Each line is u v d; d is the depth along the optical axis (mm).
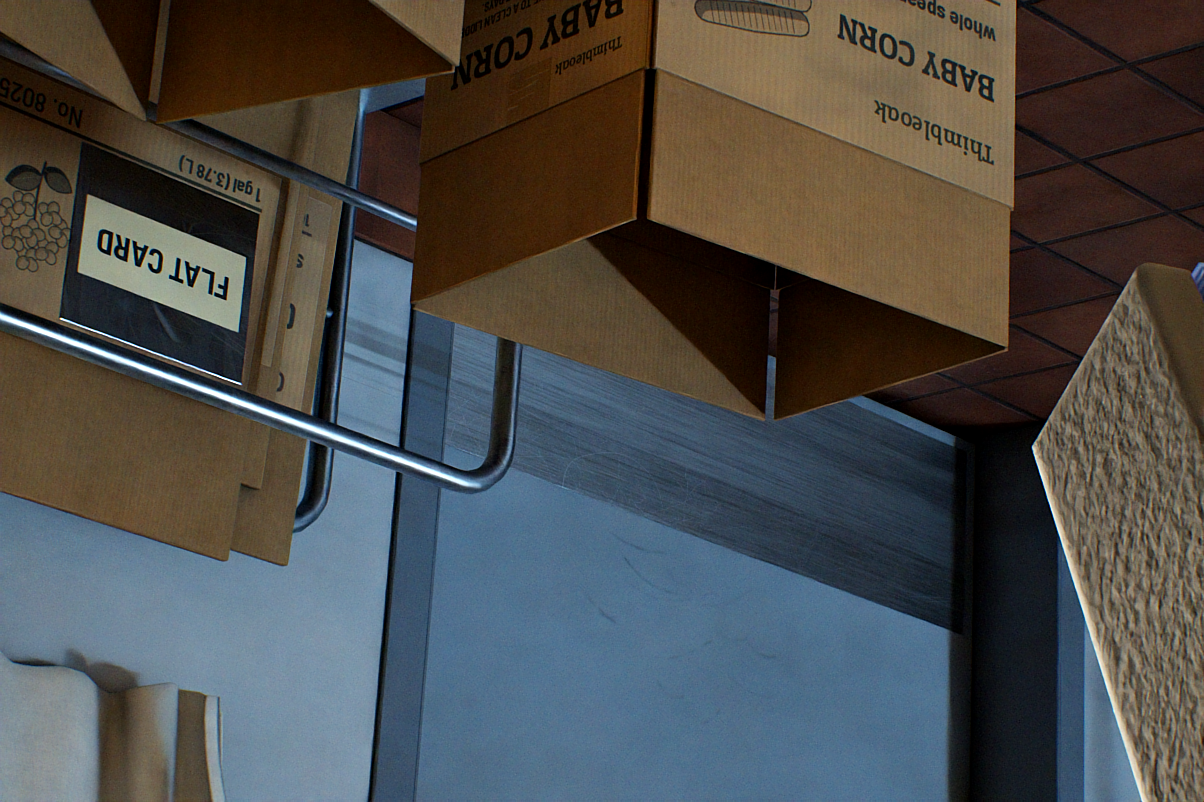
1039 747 3842
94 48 2233
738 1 2412
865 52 2486
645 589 3531
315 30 2241
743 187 2365
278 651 2969
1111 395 108
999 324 2502
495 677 3331
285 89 2234
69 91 2784
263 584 2974
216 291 2616
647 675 3503
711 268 2698
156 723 2786
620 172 2325
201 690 2892
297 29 2249
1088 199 3343
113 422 2769
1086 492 108
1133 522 104
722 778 3556
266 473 2908
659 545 3564
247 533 2882
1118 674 103
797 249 2383
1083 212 3375
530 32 2463
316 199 3002
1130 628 102
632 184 2311
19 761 2706
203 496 2829
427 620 3110
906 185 2476
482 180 2453
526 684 3363
